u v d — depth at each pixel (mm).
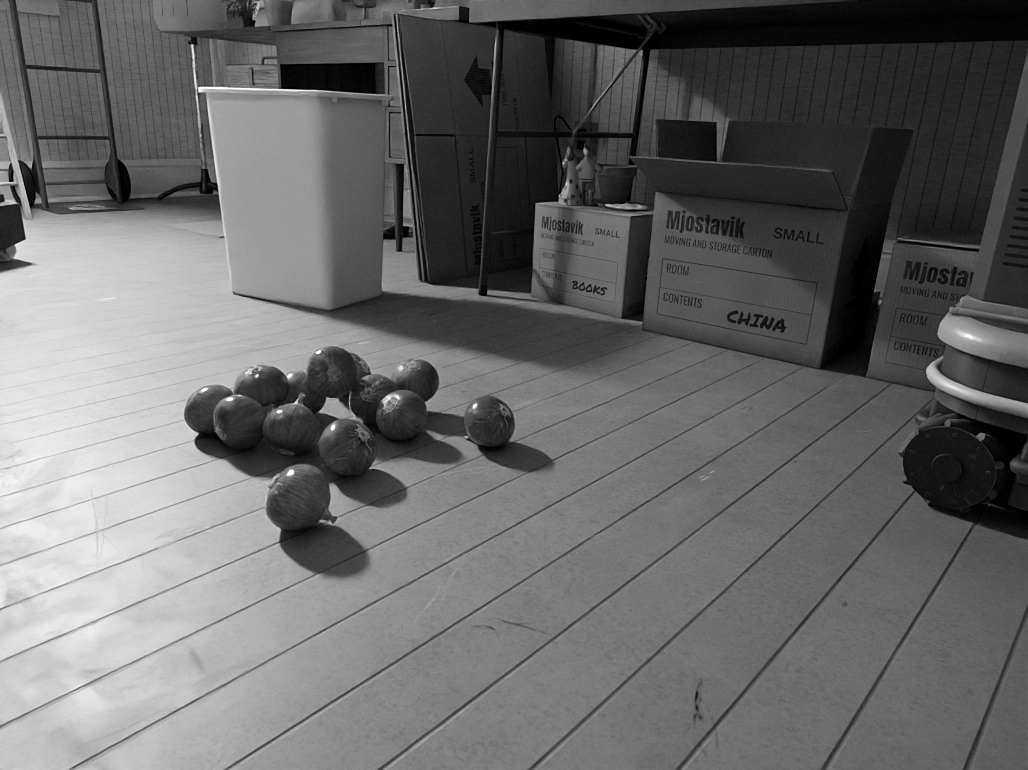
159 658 684
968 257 1379
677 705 654
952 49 1911
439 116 2170
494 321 1844
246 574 812
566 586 814
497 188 2375
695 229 1672
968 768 601
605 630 746
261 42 3381
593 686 672
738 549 898
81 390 1302
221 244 2703
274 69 3064
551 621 756
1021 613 800
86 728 605
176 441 1122
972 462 962
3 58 3331
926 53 1949
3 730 600
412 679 671
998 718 654
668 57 2399
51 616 733
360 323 1779
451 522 931
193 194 4080
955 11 1723
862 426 1286
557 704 650
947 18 1833
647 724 632
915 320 1458
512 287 2216
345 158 1795
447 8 2262
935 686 689
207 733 605
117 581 791
